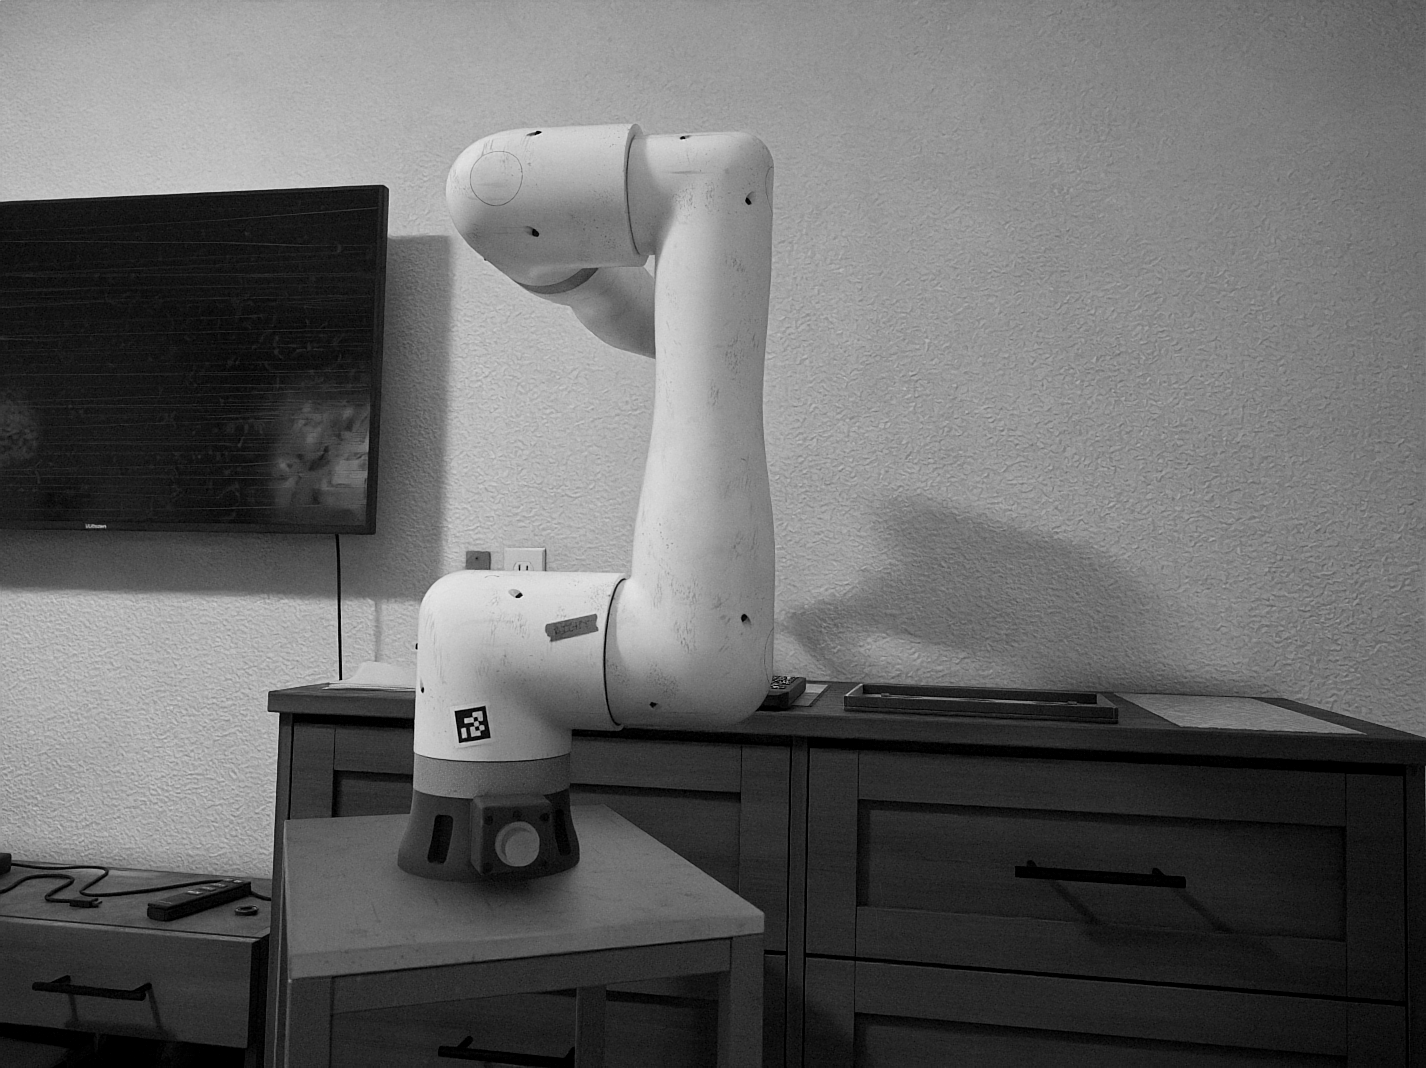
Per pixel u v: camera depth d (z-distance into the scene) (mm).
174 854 1901
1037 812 1214
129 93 2001
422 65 1902
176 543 1933
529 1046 1299
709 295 940
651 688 908
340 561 1877
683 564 908
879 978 1226
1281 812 1163
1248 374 1638
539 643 913
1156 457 1655
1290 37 1655
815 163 1771
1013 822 1217
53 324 1872
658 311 970
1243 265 1648
